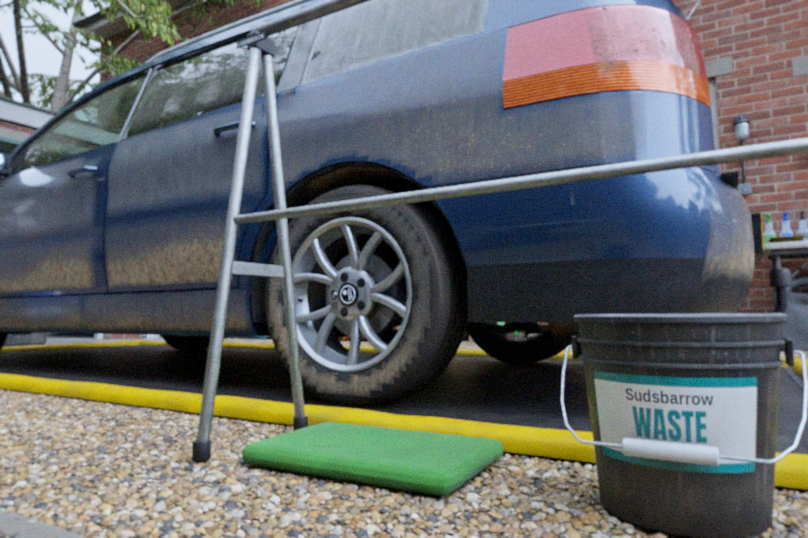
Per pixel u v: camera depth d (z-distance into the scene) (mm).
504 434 1111
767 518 689
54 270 2457
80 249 2354
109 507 812
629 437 715
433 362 1560
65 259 2413
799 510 771
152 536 702
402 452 950
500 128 1444
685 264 1303
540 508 792
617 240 1303
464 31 2317
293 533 709
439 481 826
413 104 1575
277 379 2320
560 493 865
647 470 700
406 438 1057
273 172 1271
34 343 5389
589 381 788
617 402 728
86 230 2338
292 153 1789
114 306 2252
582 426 1318
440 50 1596
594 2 1414
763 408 679
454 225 1489
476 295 1472
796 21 4367
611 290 1316
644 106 1324
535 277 1394
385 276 1673
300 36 1987
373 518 754
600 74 1339
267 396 1855
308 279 1758
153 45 8623
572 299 1351
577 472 976
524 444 1080
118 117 8980
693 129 1369
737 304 1511
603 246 1315
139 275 2155
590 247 1326
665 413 684
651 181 1292
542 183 820
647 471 700
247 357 3567
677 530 681
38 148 5540
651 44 1354
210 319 1971
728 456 640
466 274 1637
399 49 2074
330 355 1730
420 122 1562
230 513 786
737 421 666
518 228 1404
